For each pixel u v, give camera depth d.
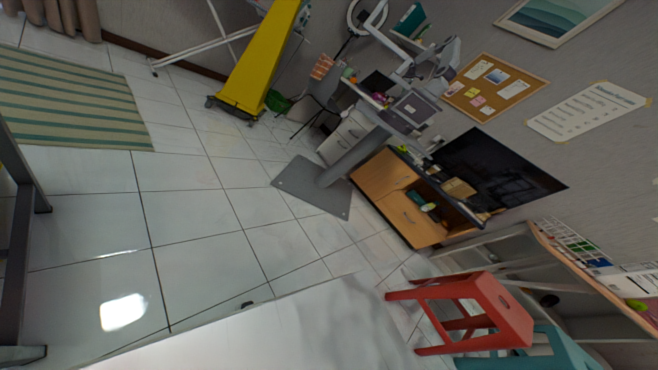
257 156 1.319
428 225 1.367
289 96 2.414
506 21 1.326
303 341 0.210
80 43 1.187
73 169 0.675
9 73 0.800
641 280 0.787
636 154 1.051
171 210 0.752
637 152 1.048
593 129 1.135
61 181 0.631
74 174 0.665
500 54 1.367
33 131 0.689
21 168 0.418
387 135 1.083
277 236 0.929
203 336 0.172
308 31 1.826
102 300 0.496
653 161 1.020
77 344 0.431
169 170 0.875
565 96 1.193
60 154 0.687
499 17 1.355
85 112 0.857
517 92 1.317
